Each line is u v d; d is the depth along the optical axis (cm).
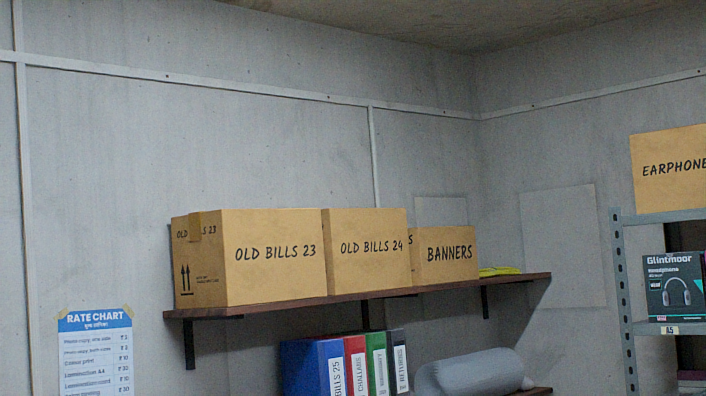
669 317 255.6
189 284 224.8
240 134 254.7
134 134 227.9
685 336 291.1
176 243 228.8
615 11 298.7
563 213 323.1
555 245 325.2
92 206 216.6
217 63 251.3
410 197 309.8
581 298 318.2
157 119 233.8
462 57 343.6
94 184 217.7
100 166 219.5
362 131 294.7
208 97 247.4
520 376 311.5
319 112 280.2
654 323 257.9
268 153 262.0
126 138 226.0
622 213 307.8
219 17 253.7
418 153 316.0
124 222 222.8
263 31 266.0
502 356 308.7
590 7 291.3
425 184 317.0
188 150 240.2
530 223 332.3
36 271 204.0
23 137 203.9
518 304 335.6
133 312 221.7
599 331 313.5
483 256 339.1
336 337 249.6
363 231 252.6
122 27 228.8
